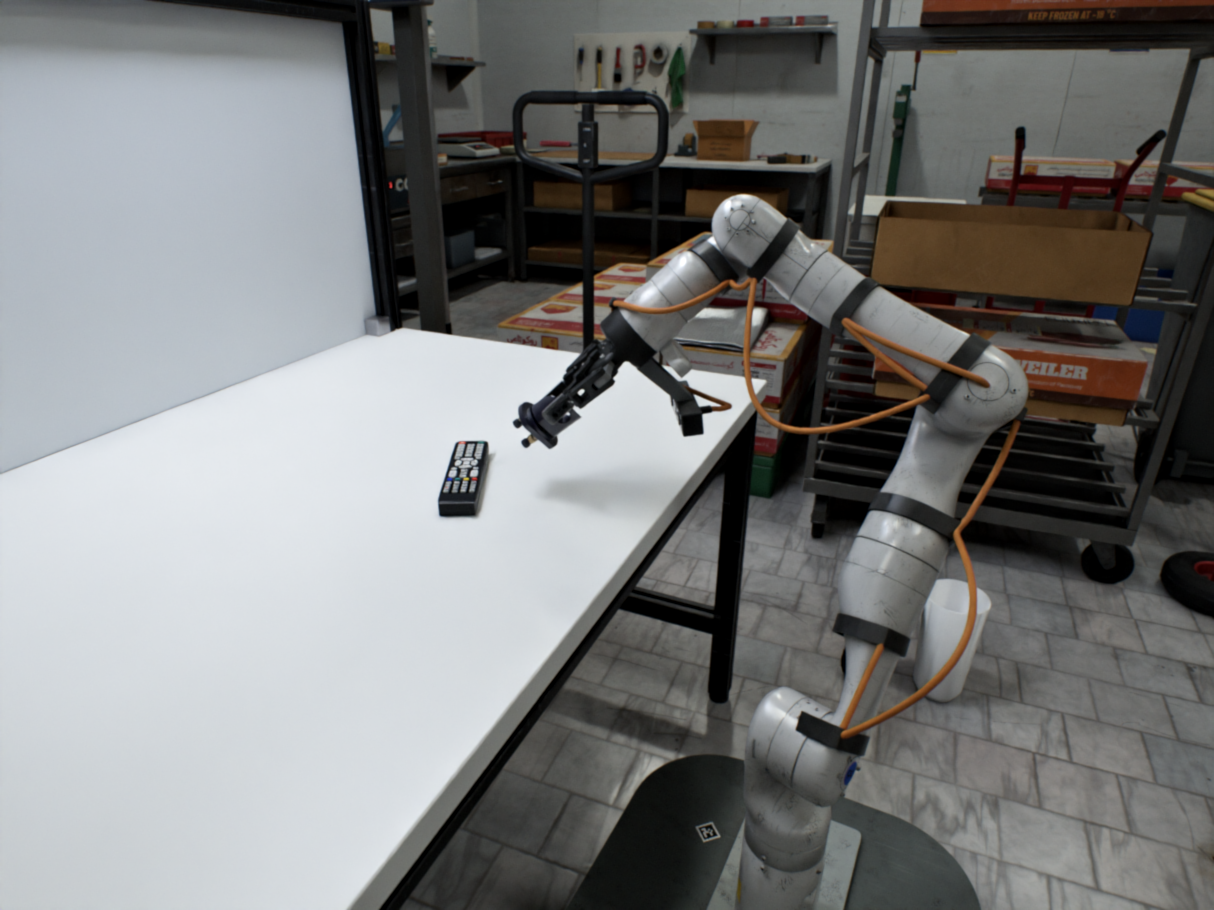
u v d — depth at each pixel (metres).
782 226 0.864
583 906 0.966
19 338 1.060
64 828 0.552
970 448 0.867
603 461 1.115
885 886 0.993
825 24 4.725
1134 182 4.060
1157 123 4.453
